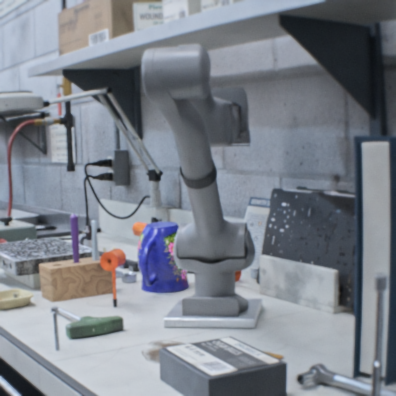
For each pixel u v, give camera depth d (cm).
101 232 222.5
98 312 122.0
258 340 101.2
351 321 107.9
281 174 147.0
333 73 112.5
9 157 221.6
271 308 119.0
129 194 208.4
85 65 178.4
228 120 104.9
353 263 111.5
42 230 250.6
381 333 45.6
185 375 79.8
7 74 295.0
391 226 75.8
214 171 98.6
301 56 135.4
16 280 152.9
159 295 132.8
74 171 242.2
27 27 268.3
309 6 98.4
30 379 99.1
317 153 135.8
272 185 149.8
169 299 129.2
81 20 167.4
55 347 100.9
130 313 120.4
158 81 83.1
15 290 133.7
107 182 209.1
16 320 118.8
